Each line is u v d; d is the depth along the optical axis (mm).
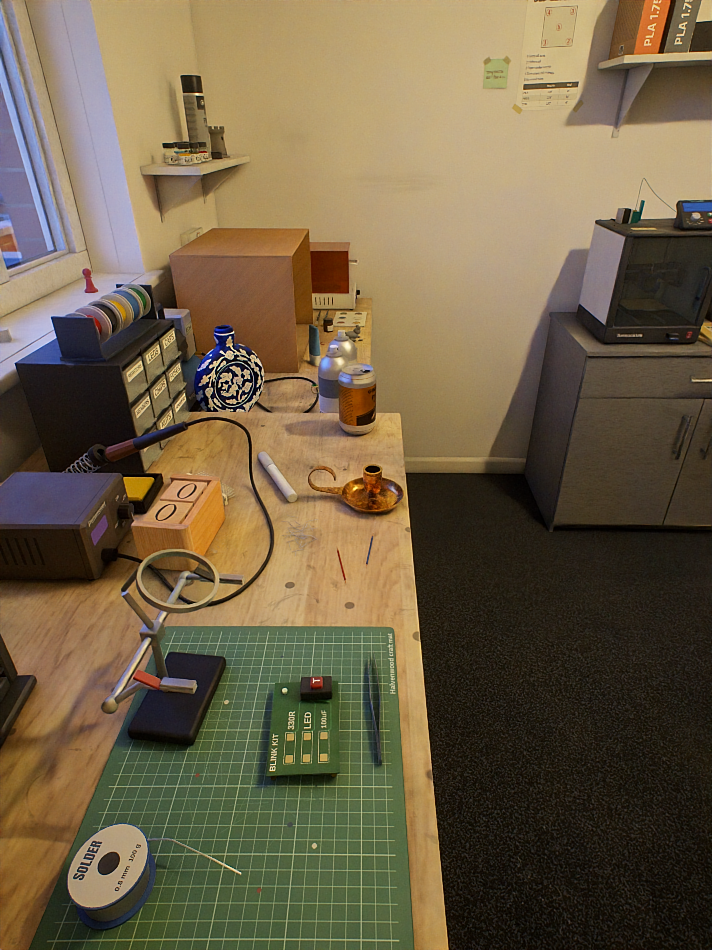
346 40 1868
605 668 1695
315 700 531
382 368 2422
